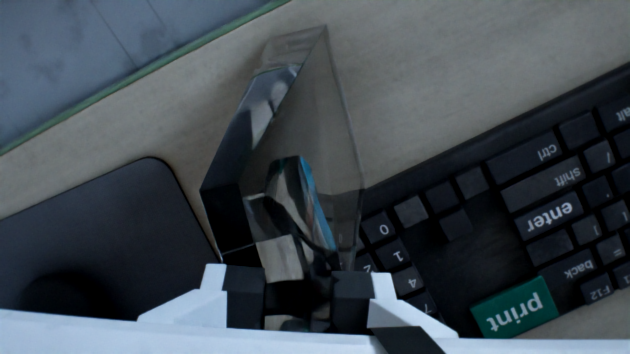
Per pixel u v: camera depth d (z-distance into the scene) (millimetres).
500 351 137
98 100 427
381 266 434
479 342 141
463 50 401
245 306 176
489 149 406
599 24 390
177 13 454
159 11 455
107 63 468
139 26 459
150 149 433
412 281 428
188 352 132
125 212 443
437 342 141
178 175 437
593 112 395
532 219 409
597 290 422
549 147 396
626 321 449
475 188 407
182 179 438
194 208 444
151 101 424
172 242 448
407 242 428
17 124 486
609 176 406
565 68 400
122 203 442
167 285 458
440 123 416
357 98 415
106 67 469
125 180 437
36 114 483
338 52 407
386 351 136
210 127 426
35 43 467
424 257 430
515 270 429
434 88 410
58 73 472
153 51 463
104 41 463
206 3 451
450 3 394
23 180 446
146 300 462
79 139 434
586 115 389
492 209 418
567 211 406
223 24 455
